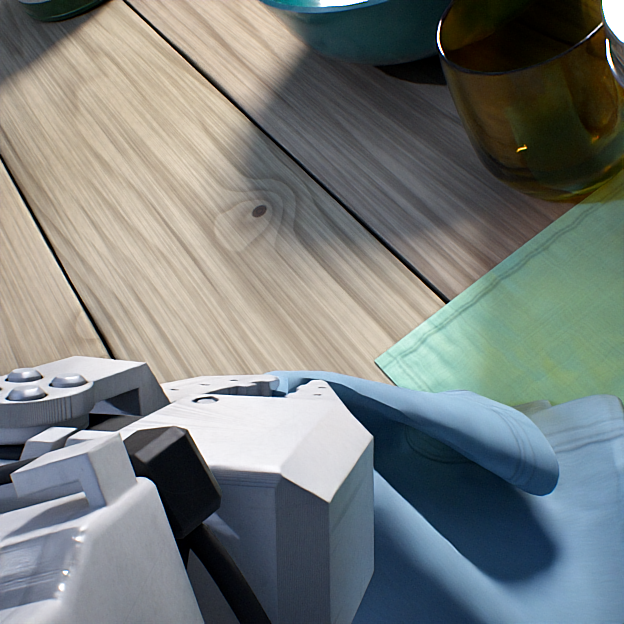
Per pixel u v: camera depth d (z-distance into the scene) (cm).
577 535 32.4
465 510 32.9
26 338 54.0
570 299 40.2
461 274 43.6
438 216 46.4
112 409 18.0
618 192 42.6
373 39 48.4
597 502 32.8
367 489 15.8
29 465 10.7
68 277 57.2
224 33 65.1
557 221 43.1
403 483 32.4
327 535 13.2
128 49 69.3
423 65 54.0
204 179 56.0
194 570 13.1
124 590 9.9
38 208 61.5
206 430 14.6
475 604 24.7
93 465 10.3
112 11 74.0
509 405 38.4
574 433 35.1
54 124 67.2
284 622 13.0
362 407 26.6
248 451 13.5
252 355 46.0
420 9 46.1
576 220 42.6
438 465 35.5
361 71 56.1
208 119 59.6
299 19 49.0
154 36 68.9
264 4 50.2
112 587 9.8
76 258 56.6
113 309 52.3
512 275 42.3
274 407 15.9
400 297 44.3
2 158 69.5
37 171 64.3
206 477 11.8
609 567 31.2
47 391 15.7
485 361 40.1
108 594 9.7
